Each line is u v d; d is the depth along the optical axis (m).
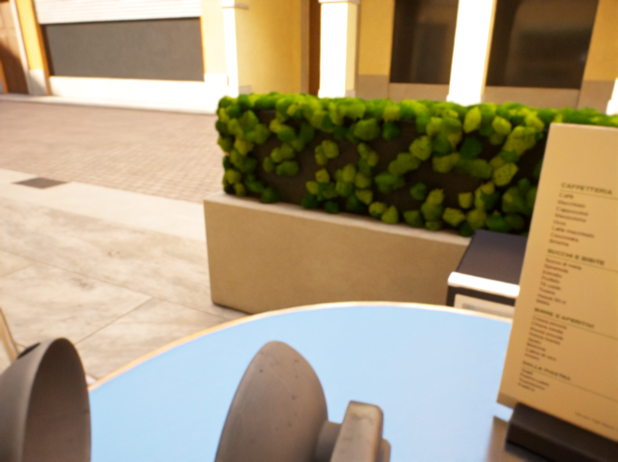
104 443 0.311
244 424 0.069
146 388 0.364
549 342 0.302
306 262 1.625
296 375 0.079
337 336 0.436
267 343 0.084
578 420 0.305
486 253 1.039
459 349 0.418
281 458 0.070
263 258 1.708
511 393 0.330
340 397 0.357
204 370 0.386
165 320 1.798
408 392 0.363
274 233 1.647
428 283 1.437
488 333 0.443
